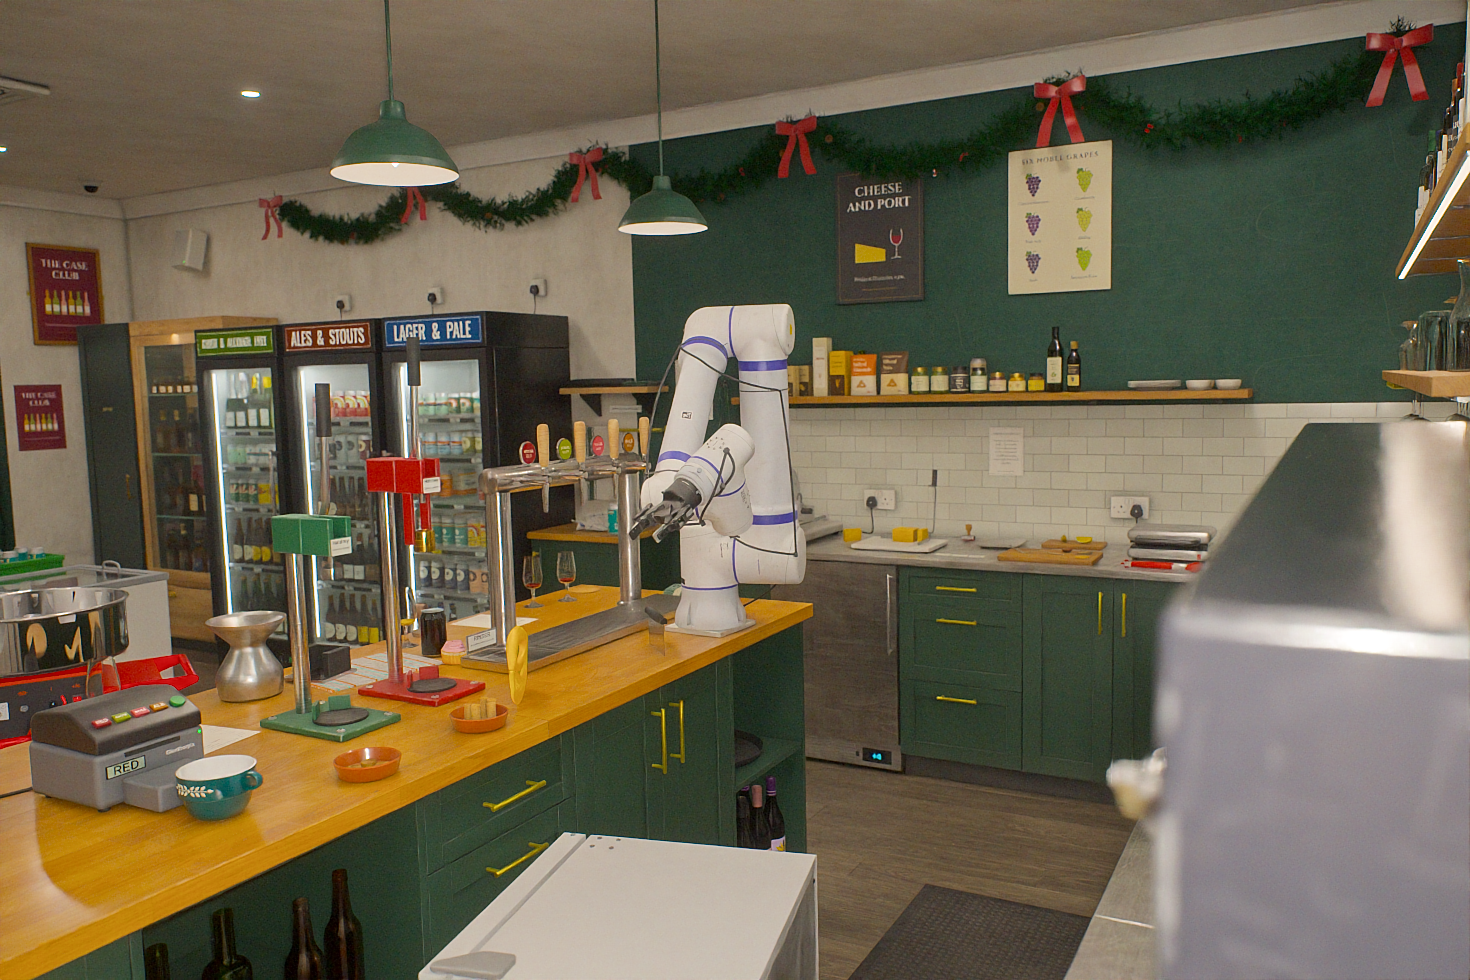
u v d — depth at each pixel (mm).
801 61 4612
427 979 1489
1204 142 4359
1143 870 1604
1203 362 4438
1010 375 4639
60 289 7244
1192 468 4486
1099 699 4149
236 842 1705
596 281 5804
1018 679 4291
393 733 2228
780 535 2972
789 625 3283
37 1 3705
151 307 7584
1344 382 4208
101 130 5524
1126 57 4429
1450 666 323
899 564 4449
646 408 5668
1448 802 327
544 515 5715
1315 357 4247
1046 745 4271
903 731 4543
